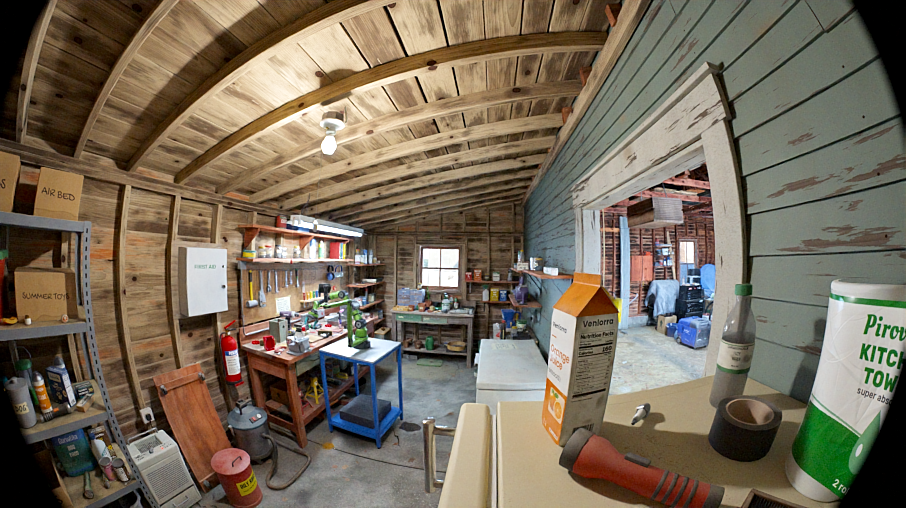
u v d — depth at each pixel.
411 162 2.240
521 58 1.094
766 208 0.292
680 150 0.602
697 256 5.314
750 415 0.168
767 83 0.224
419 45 0.937
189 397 1.090
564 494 0.187
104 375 0.569
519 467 0.244
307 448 1.687
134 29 0.284
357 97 1.208
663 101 0.628
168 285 1.181
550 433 0.301
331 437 1.921
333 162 1.895
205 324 1.504
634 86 0.784
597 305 0.293
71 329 0.307
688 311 4.313
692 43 0.410
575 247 1.626
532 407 0.387
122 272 0.799
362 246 4.413
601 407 0.279
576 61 1.115
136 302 0.922
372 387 1.899
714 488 0.097
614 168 1.020
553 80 1.293
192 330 1.367
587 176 1.320
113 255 0.774
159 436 0.720
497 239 4.522
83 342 0.455
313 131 1.406
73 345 0.386
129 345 0.777
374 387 1.898
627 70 0.807
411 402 2.771
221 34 0.542
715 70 0.350
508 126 1.729
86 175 0.519
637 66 0.721
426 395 2.964
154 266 1.092
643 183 0.888
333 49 0.842
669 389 0.354
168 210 1.207
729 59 0.303
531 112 1.659
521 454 0.268
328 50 0.839
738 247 0.367
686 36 0.422
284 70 0.860
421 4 0.719
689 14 0.372
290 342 1.926
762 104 0.254
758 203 0.315
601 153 1.194
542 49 0.922
